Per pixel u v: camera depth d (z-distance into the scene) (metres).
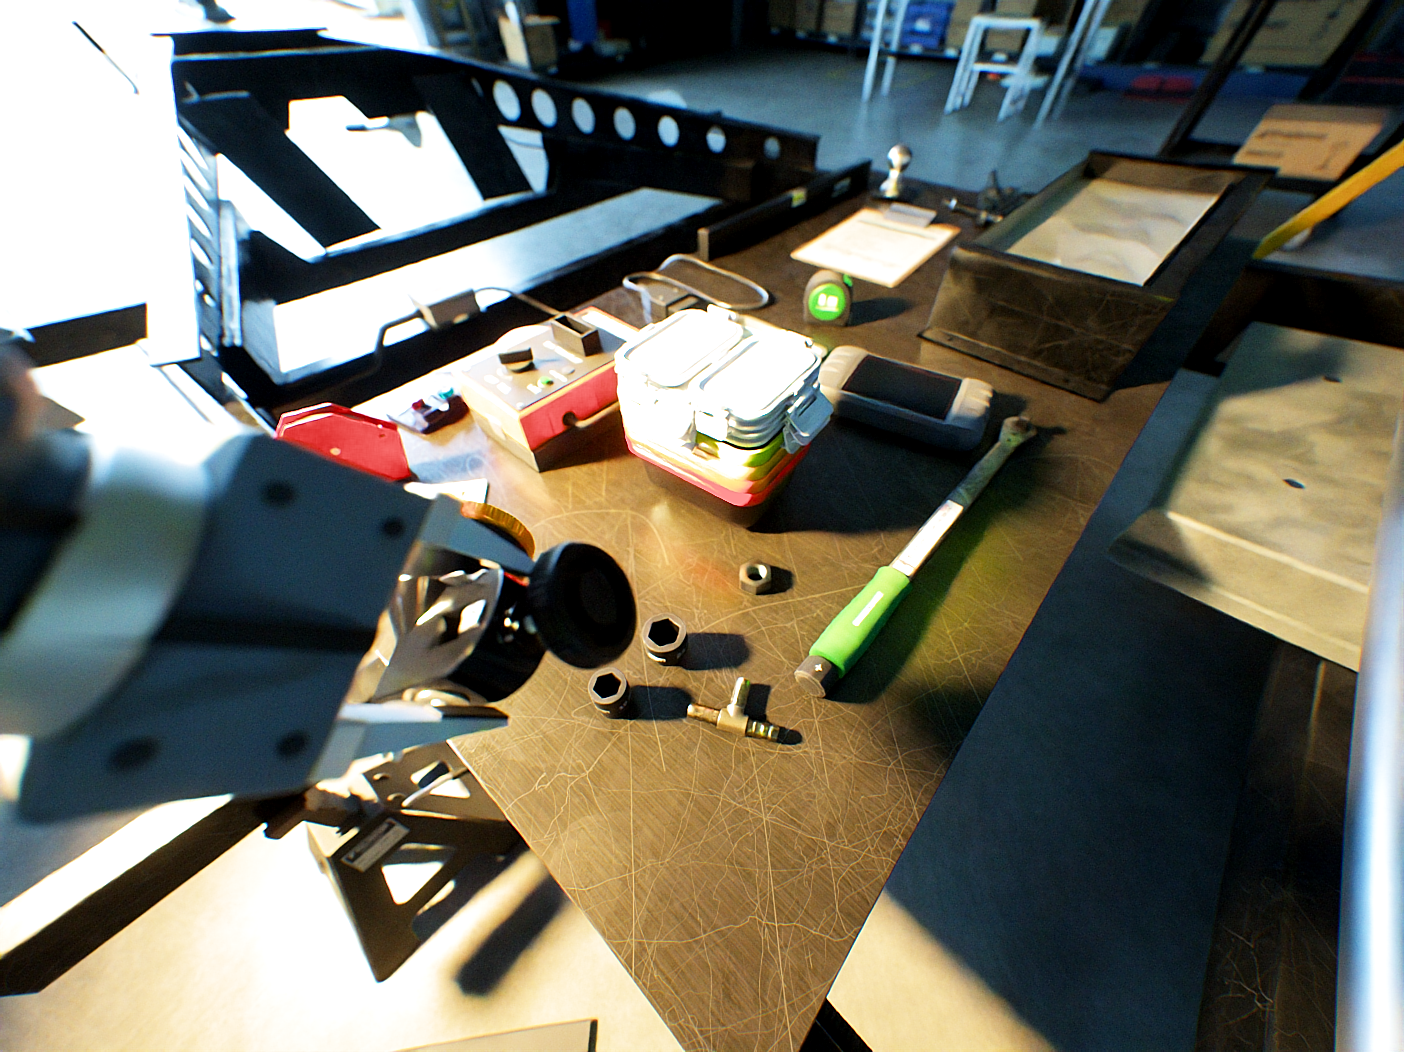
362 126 1.944
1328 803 0.520
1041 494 0.592
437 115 1.543
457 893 0.823
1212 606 0.657
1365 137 2.071
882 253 1.008
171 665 0.119
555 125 1.595
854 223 1.107
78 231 2.348
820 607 0.495
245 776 0.133
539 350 0.631
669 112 1.426
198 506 0.118
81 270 2.130
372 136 3.414
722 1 5.196
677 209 2.718
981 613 0.490
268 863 0.854
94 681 0.107
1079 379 0.730
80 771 0.112
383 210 2.652
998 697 1.030
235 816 0.537
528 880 0.833
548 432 0.591
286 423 0.524
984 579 0.516
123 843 0.500
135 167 2.859
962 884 0.833
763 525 0.562
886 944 0.785
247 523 0.125
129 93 3.698
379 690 0.219
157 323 0.716
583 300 1.303
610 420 0.658
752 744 0.413
